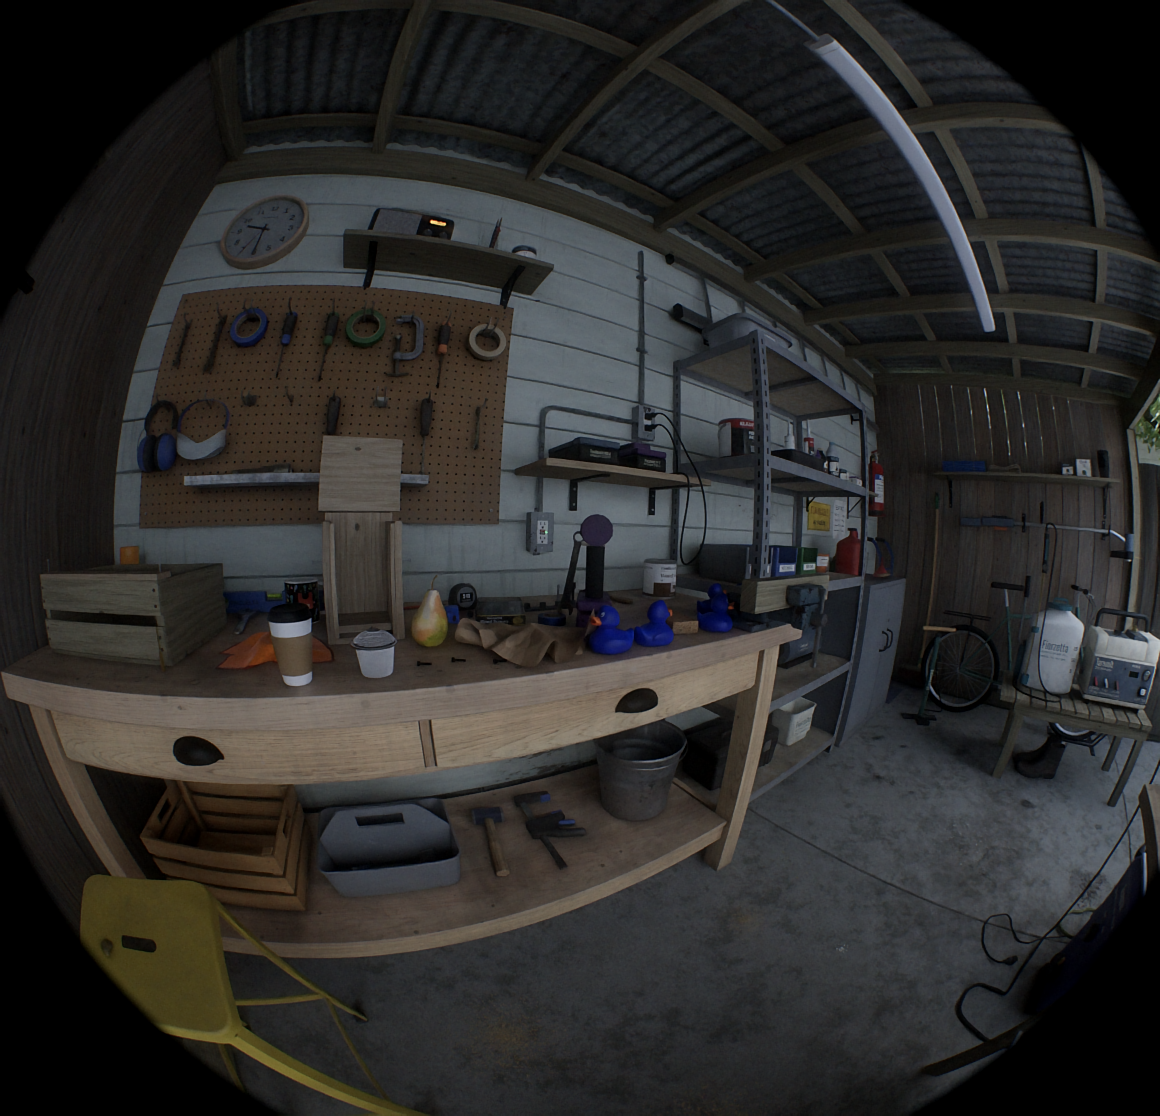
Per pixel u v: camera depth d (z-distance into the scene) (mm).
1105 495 942
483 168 888
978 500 1890
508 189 953
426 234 786
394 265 836
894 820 1055
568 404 1221
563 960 664
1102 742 724
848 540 1826
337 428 855
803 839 1095
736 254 1492
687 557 1544
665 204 1167
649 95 580
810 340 1932
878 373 2437
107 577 278
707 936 732
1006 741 1040
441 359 950
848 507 2306
